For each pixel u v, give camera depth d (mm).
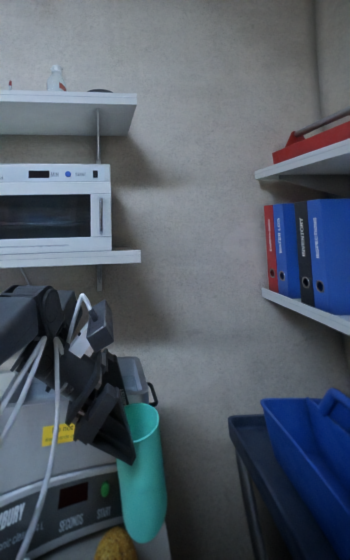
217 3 1196
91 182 776
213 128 1141
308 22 1232
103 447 427
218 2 1197
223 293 1082
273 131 1167
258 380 1065
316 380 1087
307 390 1080
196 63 1160
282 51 1207
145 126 1113
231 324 1074
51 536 604
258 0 1217
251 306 1089
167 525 993
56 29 1113
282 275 1007
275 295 978
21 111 836
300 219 889
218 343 1062
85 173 789
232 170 1133
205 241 1094
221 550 1007
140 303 1047
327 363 1098
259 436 913
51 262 740
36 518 361
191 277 1075
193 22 1176
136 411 521
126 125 971
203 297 1073
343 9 1113
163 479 476
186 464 1012
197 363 1047
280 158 1036
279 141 1166
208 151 1130
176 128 1125
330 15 1164
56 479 610
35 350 400
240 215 1119
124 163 1090
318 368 1093
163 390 1026
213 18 1188
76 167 789
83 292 1029
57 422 415
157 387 1025
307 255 860
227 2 1202
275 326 1091
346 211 813
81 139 1082
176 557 992
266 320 1089
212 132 1139
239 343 1070
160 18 1163
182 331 1053
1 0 1101
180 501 1002
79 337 472
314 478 711
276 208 1009
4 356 341
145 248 1068
